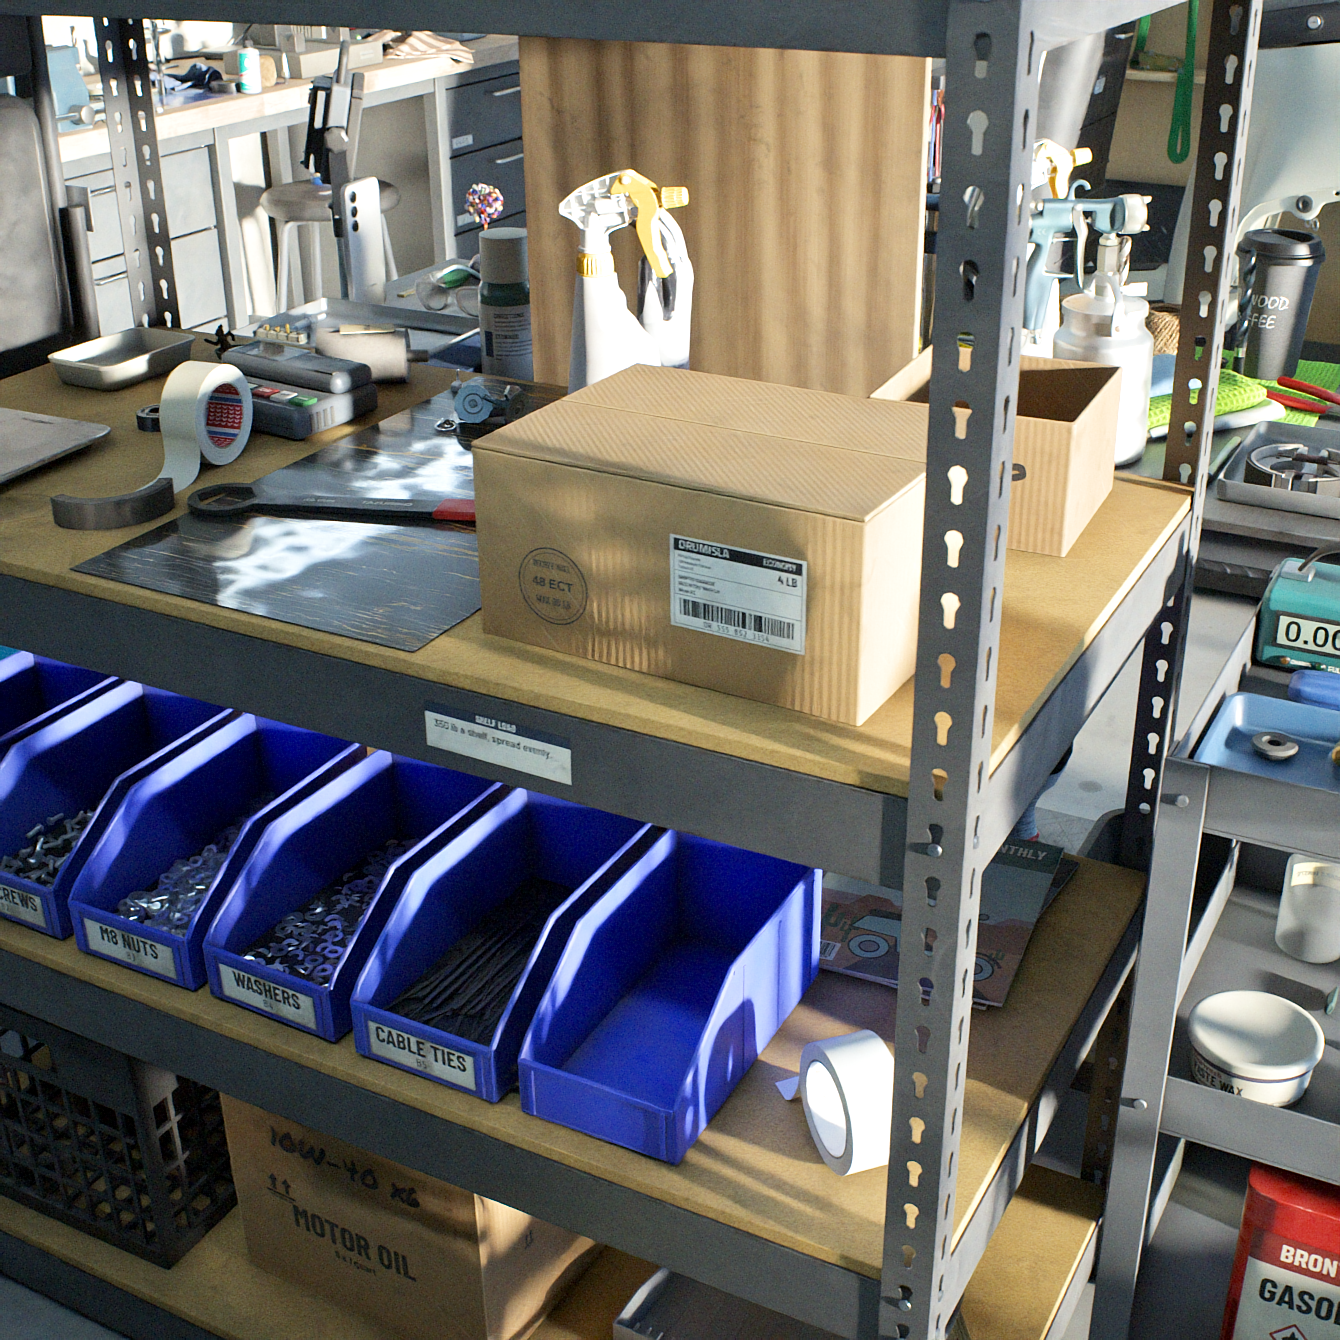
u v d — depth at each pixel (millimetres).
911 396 1508
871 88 1619
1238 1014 1401
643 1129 1345
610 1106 1351
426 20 1026
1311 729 1334
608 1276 1781
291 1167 1686
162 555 1412
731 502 1123
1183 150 4659
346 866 1680
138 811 1642
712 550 1145
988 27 872
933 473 983
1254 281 1929
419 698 1244
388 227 4607
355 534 1447
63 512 1464
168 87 3802
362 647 1257
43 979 1618
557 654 1243
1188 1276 1610
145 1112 1707
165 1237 1772
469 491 1535
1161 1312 1572
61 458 1615
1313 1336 1407
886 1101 1294
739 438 1215
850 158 1656
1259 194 3348
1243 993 1424
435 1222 1601
